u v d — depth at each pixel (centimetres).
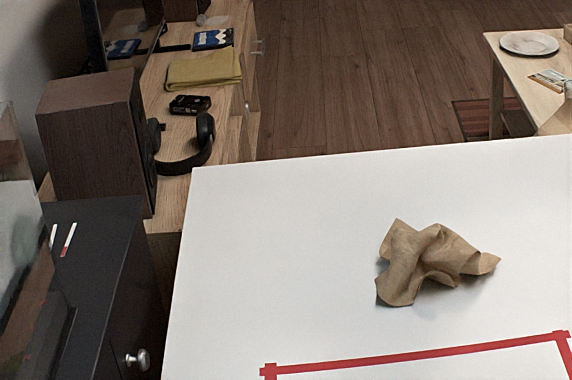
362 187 135.5
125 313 122.0
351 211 129.9
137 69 211.8
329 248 122.1
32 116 195.8
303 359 102.5
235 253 123.3
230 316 111.0
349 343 104.2
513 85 227.0
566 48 245.7
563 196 127.4
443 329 104.5
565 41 250.5
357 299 111.6
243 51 245.0
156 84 225.4
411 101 316.8
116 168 161.1
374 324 106.8
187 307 113.4
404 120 304.1
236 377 100.8
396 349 102.3
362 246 121.8
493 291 109.8
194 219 132.1
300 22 400.4
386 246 118.4
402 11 401.9
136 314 128.5
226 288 116.3
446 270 110.7
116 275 118.7
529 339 100.8
